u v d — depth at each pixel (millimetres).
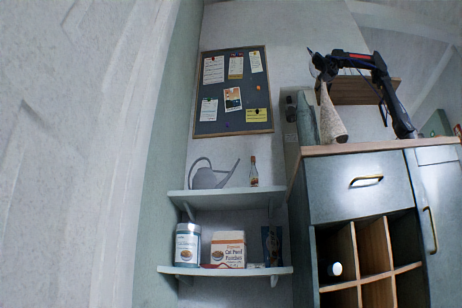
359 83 1034
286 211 998
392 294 466
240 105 1252
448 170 541
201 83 1361
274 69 1348
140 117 668
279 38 1464
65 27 403
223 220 1019
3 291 203
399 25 1531
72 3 406
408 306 504
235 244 839
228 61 1410
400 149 613
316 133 987
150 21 862
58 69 385
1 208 233
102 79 581
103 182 566
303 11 1576
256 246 954
